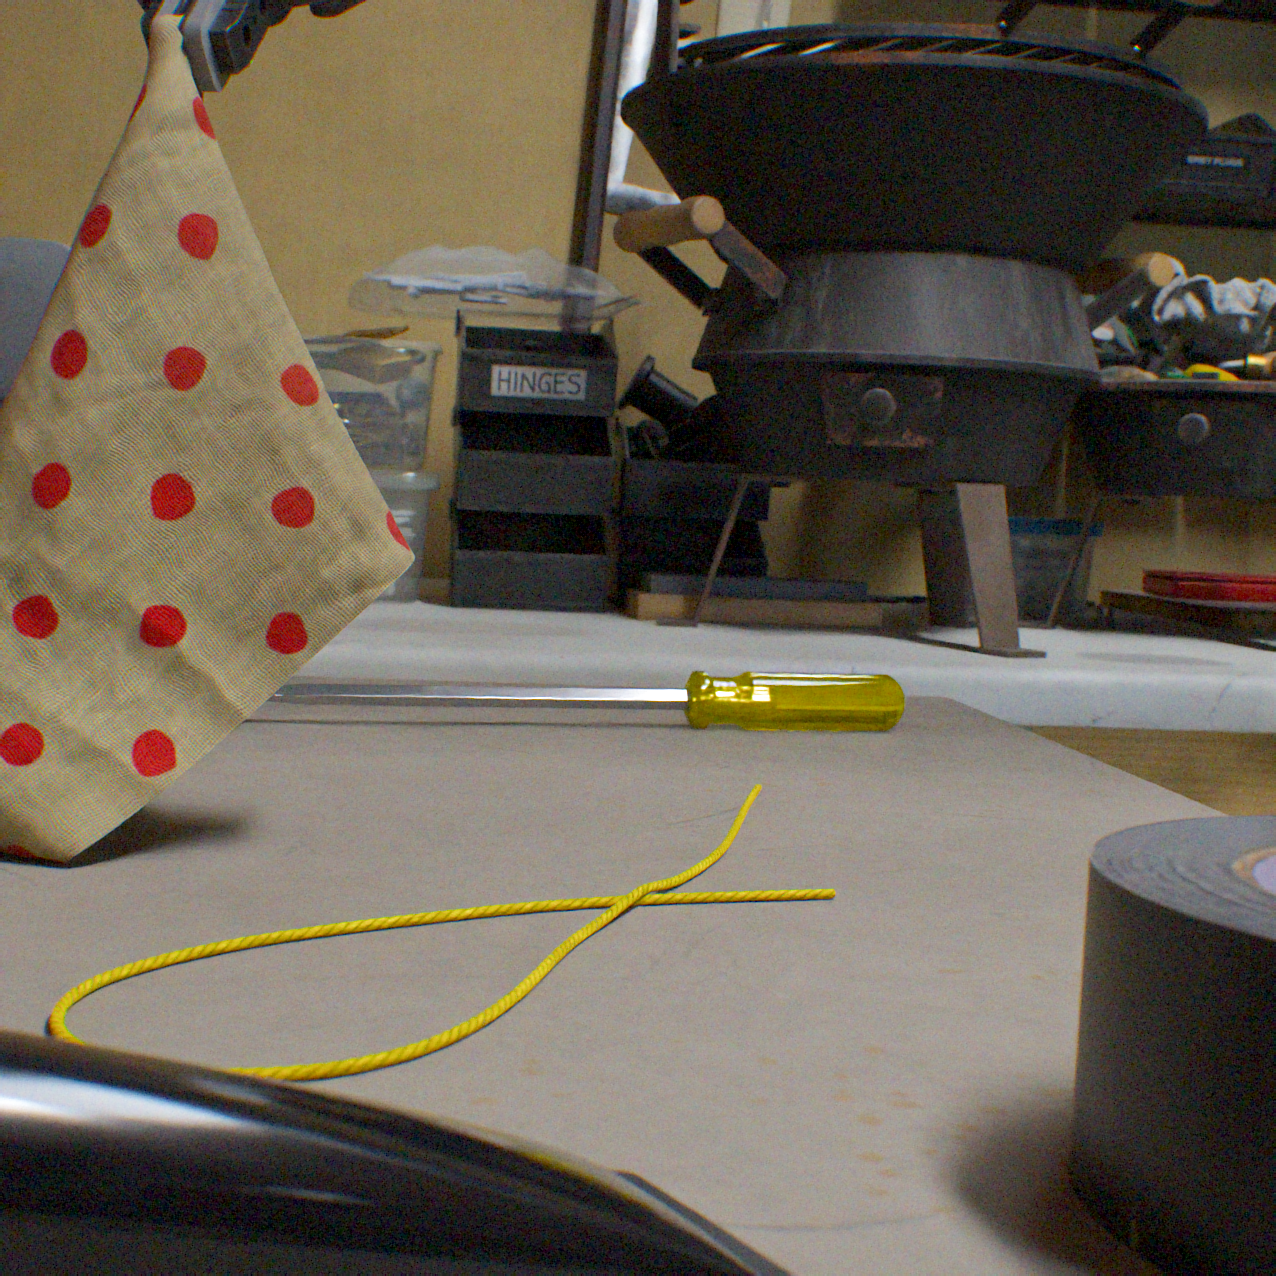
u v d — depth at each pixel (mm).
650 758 726
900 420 1068
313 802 596
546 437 1389
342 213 1547
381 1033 356
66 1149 195
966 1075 347
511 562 1242
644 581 1250
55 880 470
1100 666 1035
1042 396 1096
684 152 1102
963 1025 380
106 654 497
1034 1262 263
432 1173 219
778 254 1099
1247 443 1169
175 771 496
